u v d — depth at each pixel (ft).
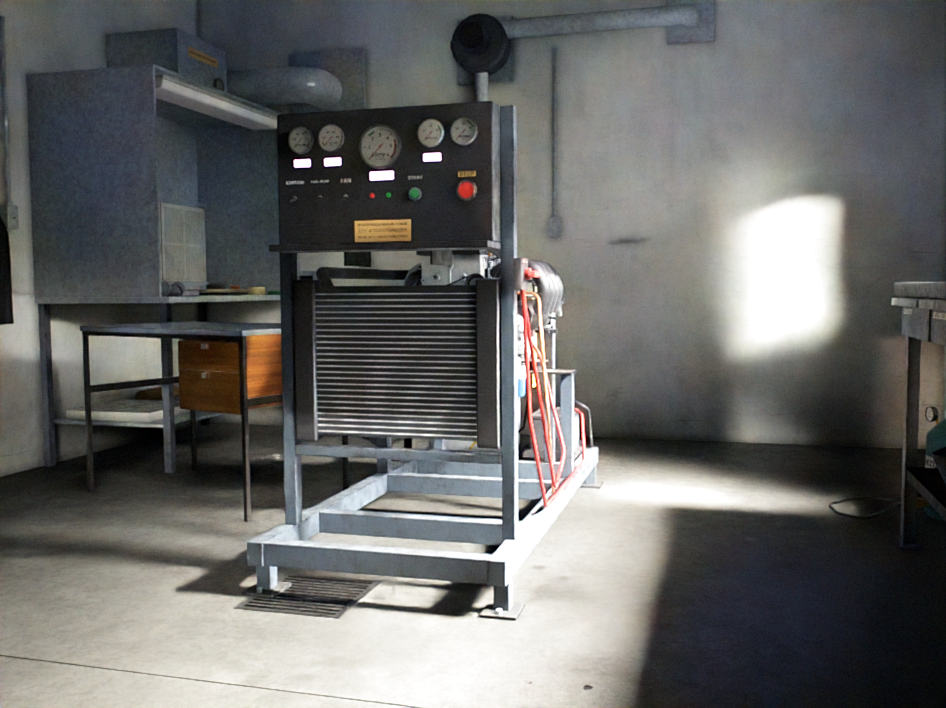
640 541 10.459
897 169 16.056
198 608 8.347
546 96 17.621
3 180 14.316
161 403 16.148
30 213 14.883
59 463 15.427
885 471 14.297
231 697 6.516
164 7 18.343
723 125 16.788
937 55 15.765
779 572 9.284
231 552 10.128
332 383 8.977
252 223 19.203
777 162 16.581
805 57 16.334
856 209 16.279
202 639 7.604
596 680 6.761
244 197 19.212
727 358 17.049
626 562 9.664
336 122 8.506
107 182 14.456
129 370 17.411
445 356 8.652
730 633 7.658
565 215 17.679
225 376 11.500
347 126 8.480
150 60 16.138
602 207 17.479
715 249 16.974
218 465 15.169
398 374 8.791
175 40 15.979
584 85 17.413
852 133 16.212
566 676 6.834
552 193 17.717
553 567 9.509
